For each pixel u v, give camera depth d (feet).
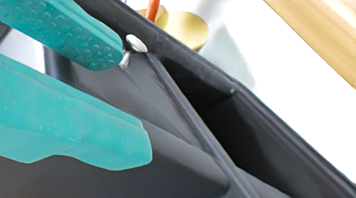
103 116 0.227
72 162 0.335
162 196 0.392
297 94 1.204
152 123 0.394
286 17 0.389
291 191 0.598
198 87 0.736
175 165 0.356
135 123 0.266
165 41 0.664
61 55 0.340
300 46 1.133
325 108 1.108
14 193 0.353
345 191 0.558
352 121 1.033
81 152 0.235
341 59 0.338
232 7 1.446
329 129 1.119
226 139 0.726
